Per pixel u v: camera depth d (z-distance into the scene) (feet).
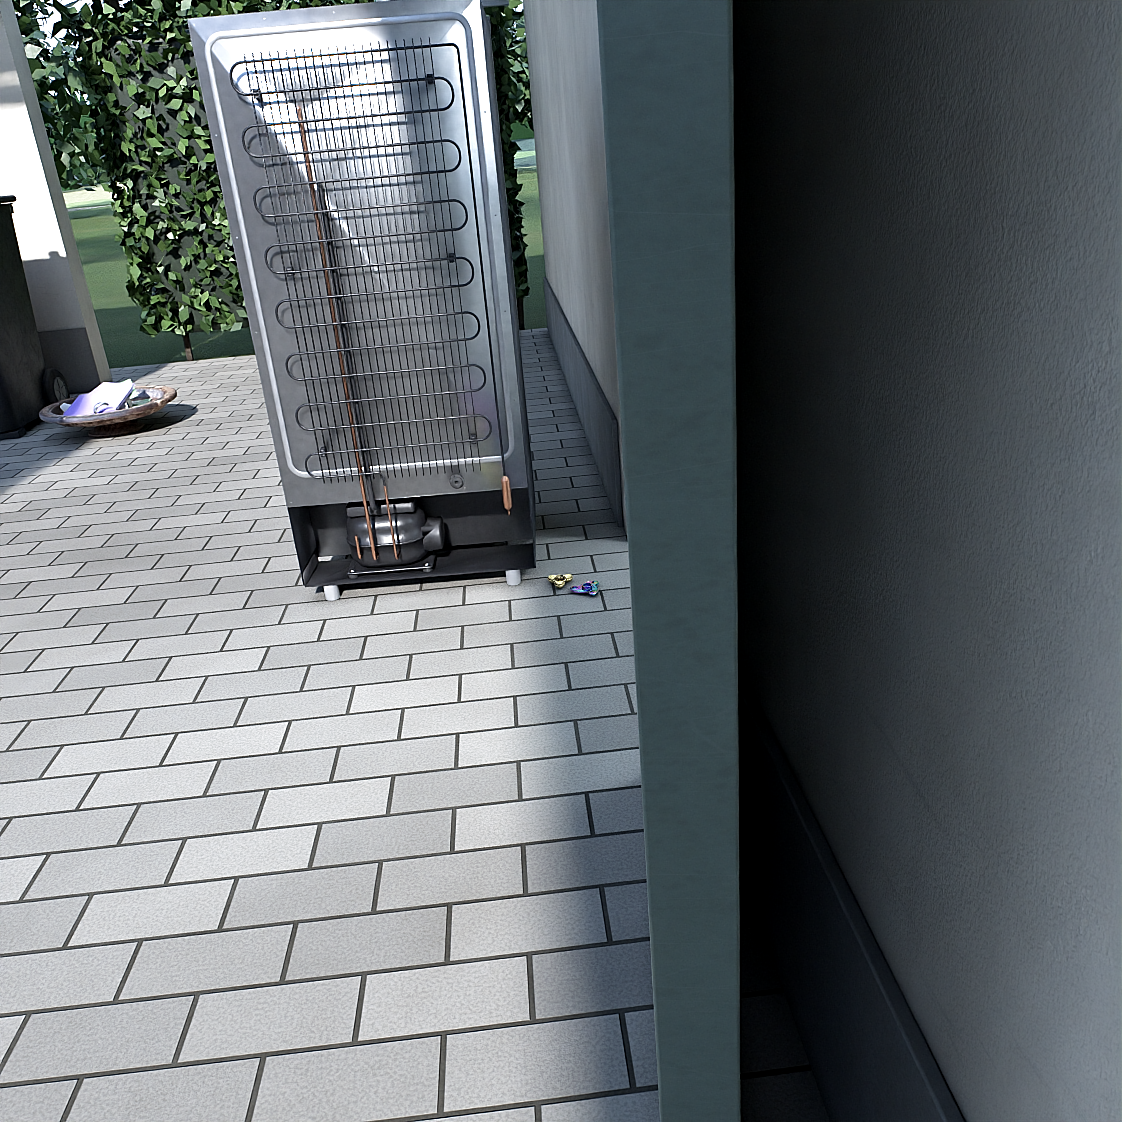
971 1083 2.024
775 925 3.540
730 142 1.005
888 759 2.327
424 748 5.166
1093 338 1.343
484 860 4.308
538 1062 3.328
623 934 3.841
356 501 6.687
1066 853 1.554
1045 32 1.377
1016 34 1.452
